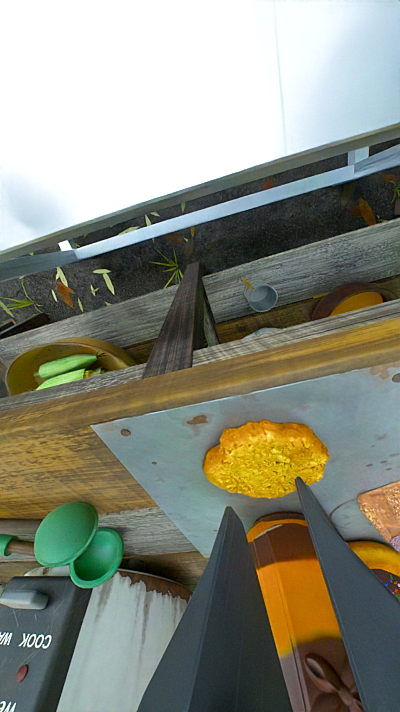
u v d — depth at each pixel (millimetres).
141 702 56
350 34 80
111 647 179
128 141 98
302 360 117
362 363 110
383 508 153
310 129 94
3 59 85
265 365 123
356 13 77
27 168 103
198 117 93
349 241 529
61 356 710
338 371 112
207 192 141
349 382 114
